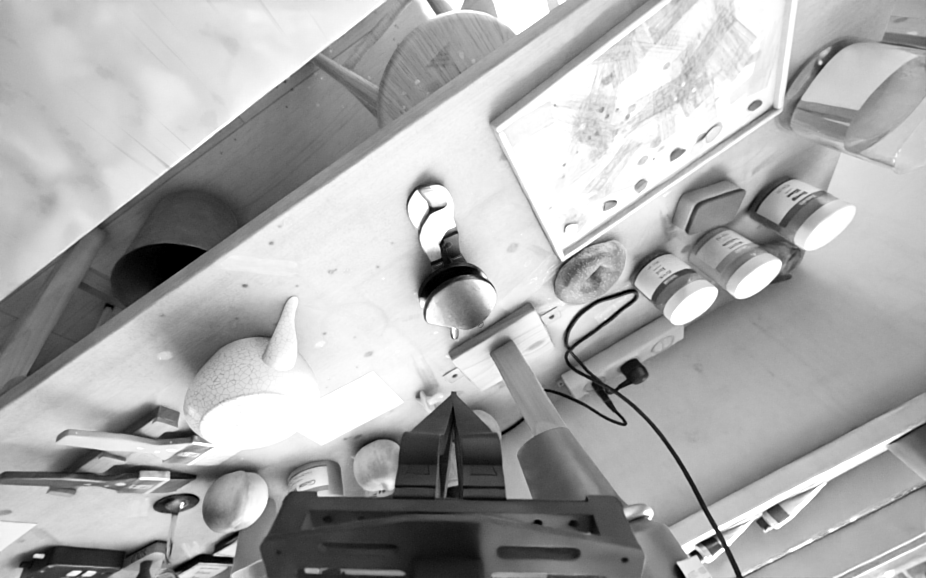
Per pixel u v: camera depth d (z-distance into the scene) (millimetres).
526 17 1001
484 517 142
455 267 419
